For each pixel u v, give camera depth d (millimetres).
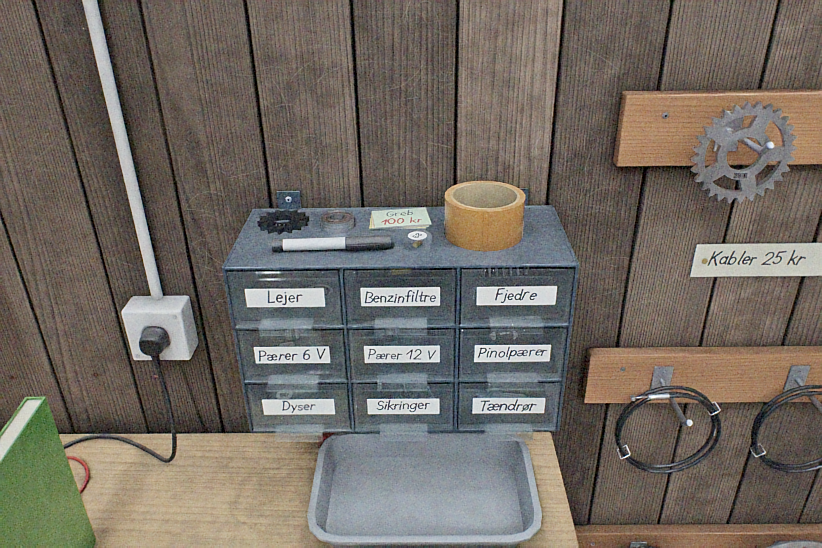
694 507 1166
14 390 1055
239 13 782
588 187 881
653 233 912
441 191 886
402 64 808
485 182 832
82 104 835
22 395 1060
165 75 817
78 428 1093
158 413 1074
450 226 791
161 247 930
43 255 939
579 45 795
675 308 969
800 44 792
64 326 996
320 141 856
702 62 803
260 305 777
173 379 1041
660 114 811
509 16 780
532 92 822
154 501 944
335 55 805
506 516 906
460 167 870
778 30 785
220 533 894
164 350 959
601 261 934
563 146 855
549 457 1006
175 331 943
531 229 829
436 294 767
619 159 839
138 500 946
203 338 1005
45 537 760
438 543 825
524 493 909
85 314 986
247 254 782
